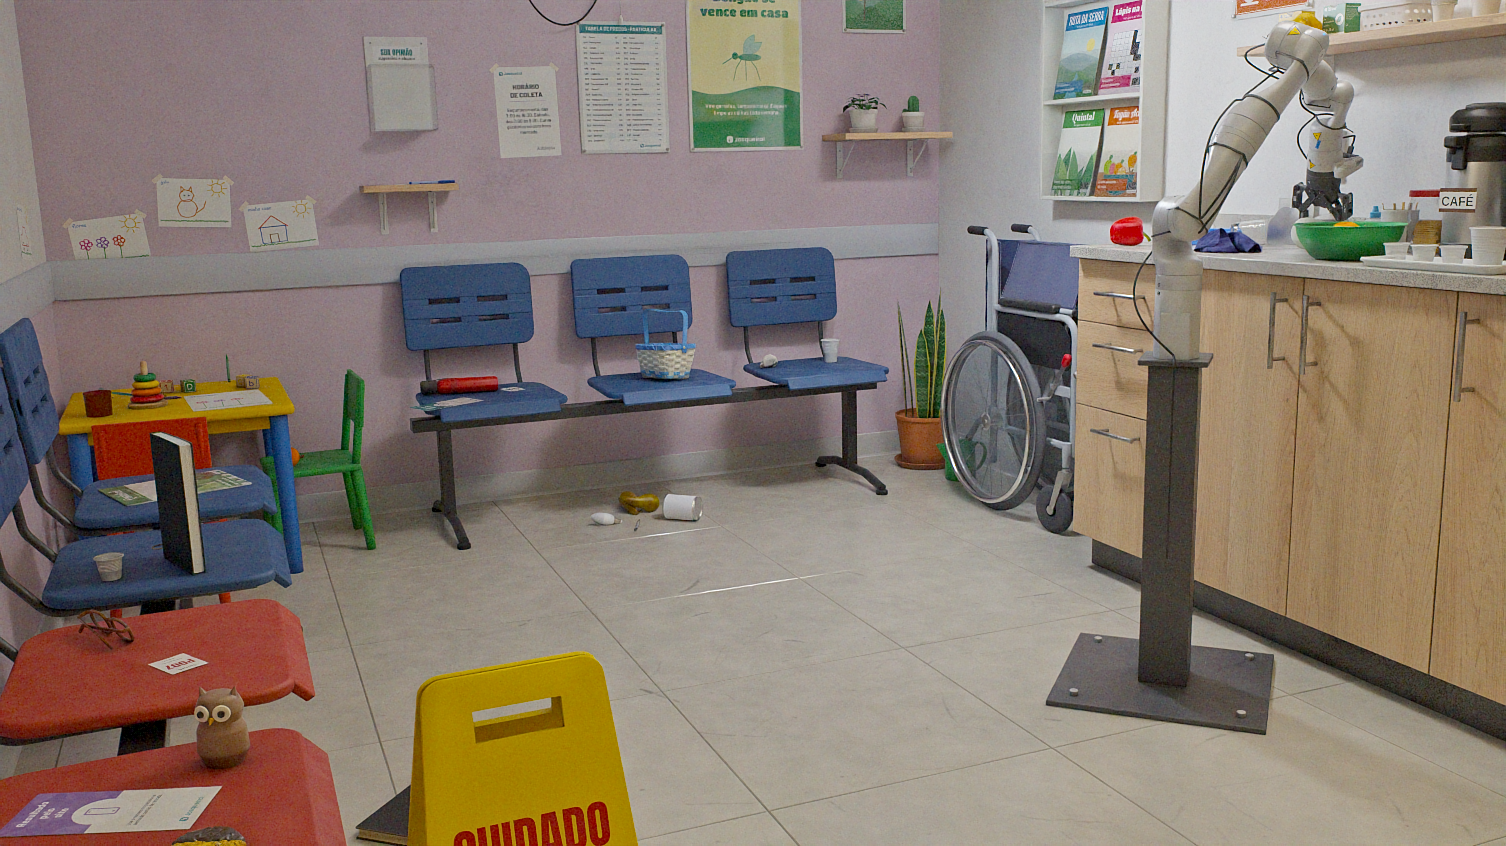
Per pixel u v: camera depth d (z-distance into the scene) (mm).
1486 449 2436
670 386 4272
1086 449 3582
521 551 3971
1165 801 2331
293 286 4232
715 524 4220
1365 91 3184
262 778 1545
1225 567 3117
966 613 3329
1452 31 2706
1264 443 2960
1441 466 2531
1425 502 2573
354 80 4210
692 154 4683
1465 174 2691
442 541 4101
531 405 4066
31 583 3100
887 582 3591
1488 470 2437
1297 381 2852
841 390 4676
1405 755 2486
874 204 4991
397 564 3870
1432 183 3034
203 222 4110
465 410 3992
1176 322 2672
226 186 4118
